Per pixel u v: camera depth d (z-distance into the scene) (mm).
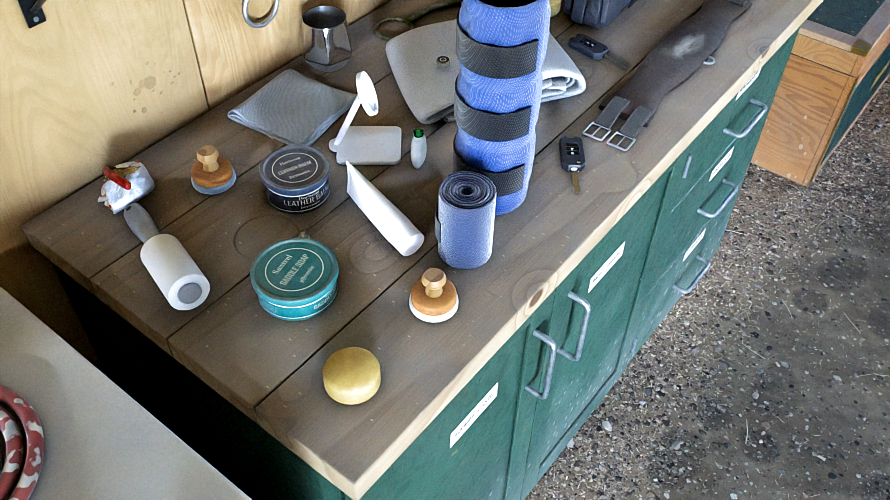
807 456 1878
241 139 1265
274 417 931
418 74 1328
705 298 2196
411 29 1470
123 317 1070
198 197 1175
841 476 1845
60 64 1072
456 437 1154
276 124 1279
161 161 1227
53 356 941
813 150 2345
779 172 2456
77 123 1134
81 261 1088
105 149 1192
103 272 1075
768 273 2261
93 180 1201
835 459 1873
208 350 993
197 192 1182
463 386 1007
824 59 2173
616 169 1232
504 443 1376
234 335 1009
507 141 1057
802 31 2167
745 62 1430
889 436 1917
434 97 1285
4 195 1096
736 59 1436
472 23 953
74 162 1160
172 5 1168
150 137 1249
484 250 1075
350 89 1357
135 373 1270
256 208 1162
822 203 2457
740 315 2158
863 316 2162
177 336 1007
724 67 1418
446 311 1018
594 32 1487
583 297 1344
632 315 1685
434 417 976
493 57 960
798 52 2206
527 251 1114
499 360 1148
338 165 1227
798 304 2186
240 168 1219
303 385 961
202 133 1273
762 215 2418
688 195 1594
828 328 2133
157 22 1161
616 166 1236
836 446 1896
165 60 1204
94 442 867
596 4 1445
